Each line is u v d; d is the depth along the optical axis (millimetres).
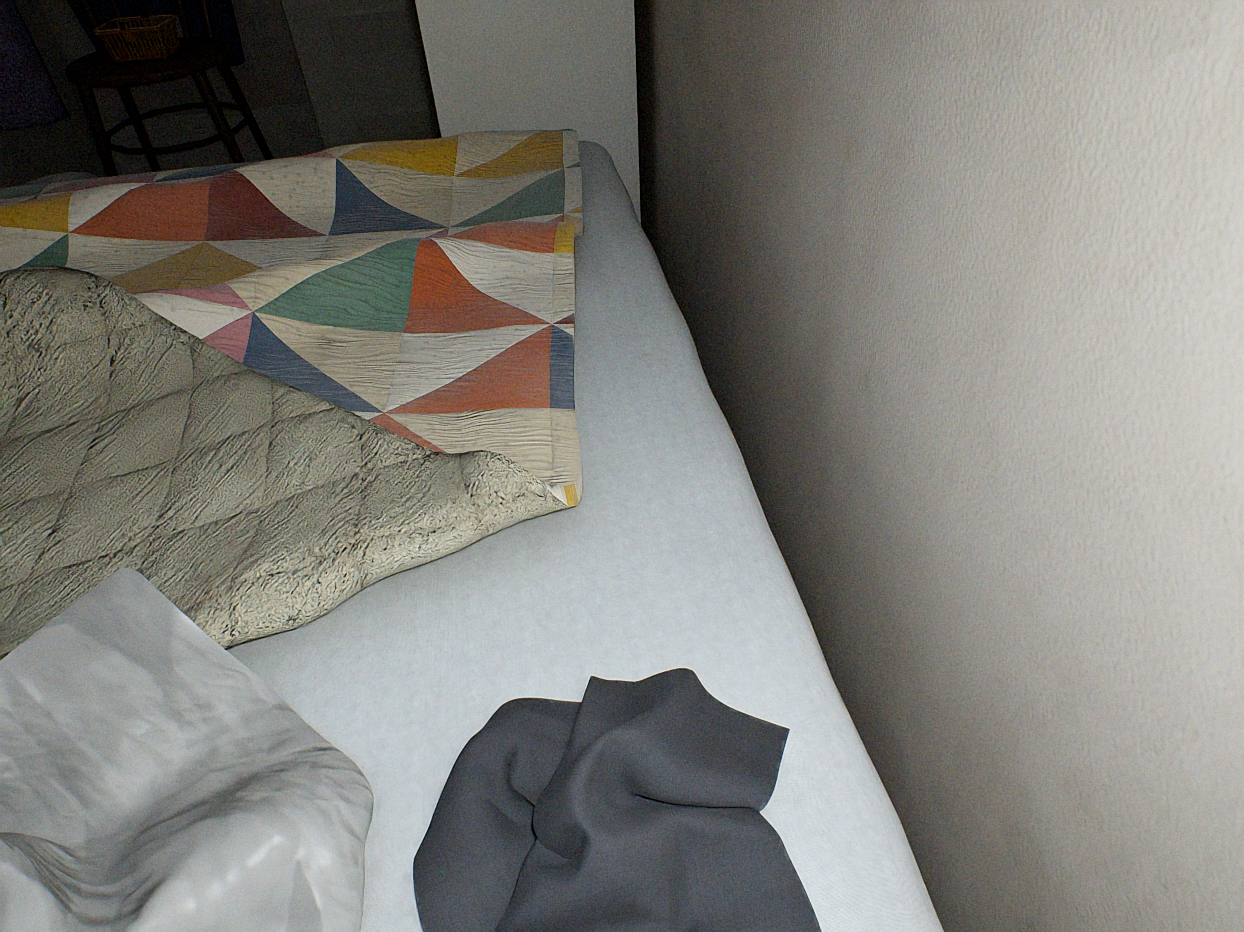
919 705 536
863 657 627
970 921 506
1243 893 284
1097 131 301
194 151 2581
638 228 887
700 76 865
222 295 669
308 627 471
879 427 535
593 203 912
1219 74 247
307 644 462
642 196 1357
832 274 578
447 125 1114
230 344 669
